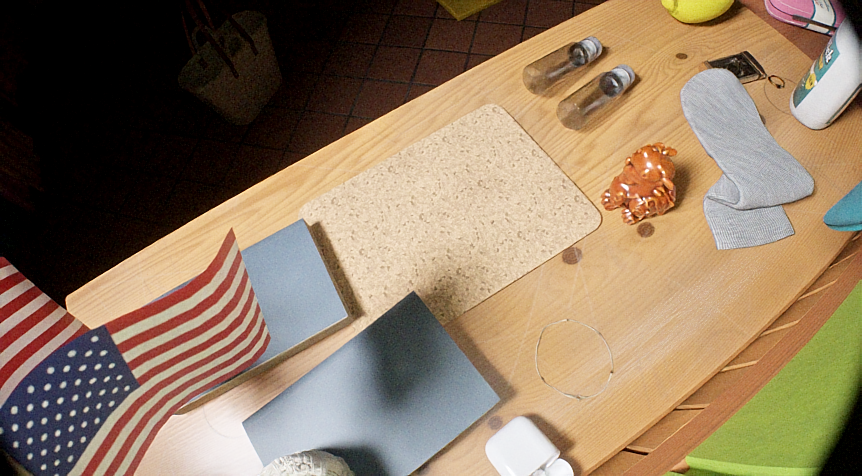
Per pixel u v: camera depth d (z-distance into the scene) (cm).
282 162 157.6
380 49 178.3
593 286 35.7
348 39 183.5
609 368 32.7
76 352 13.3
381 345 33.2
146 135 173.2
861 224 14.4
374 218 40.6
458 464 30.9
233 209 43.4
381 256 38.8
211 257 41.2
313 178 43.9
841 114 40.2
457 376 31.4
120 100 185.9
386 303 36.8
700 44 46.4
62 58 210.8
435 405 30.7
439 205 40.4
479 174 41.4
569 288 35.9
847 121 39.7
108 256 148.5
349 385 32.2
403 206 40.8
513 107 45.0
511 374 33.4
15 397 10.9
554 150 42.1
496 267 37.1
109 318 39.4
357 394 31.8
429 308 36.1
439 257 38.1
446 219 39.7
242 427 33.7
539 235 37.9
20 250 148.0
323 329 34.4
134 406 17.7
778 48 45.1
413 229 39.6
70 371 13.4
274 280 36.8
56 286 145.5
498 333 34.9
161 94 183.7
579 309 35.0
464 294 36.3
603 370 32.7
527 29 174.2
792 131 40.0
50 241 155.1
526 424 29.8
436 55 173.0
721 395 26.9
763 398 21.3
